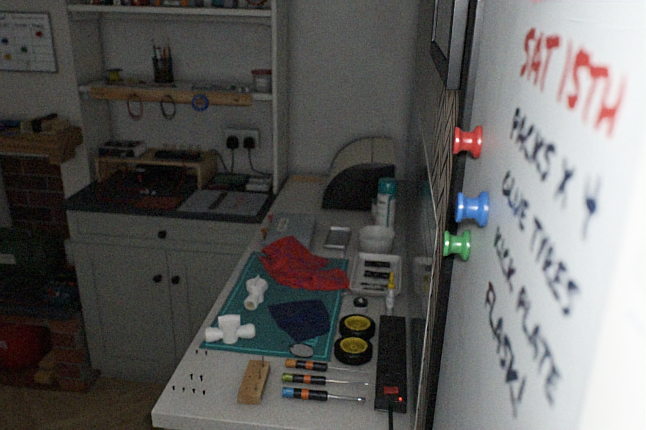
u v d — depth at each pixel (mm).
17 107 2251
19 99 2236
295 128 2385
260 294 1433
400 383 1120
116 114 2463
